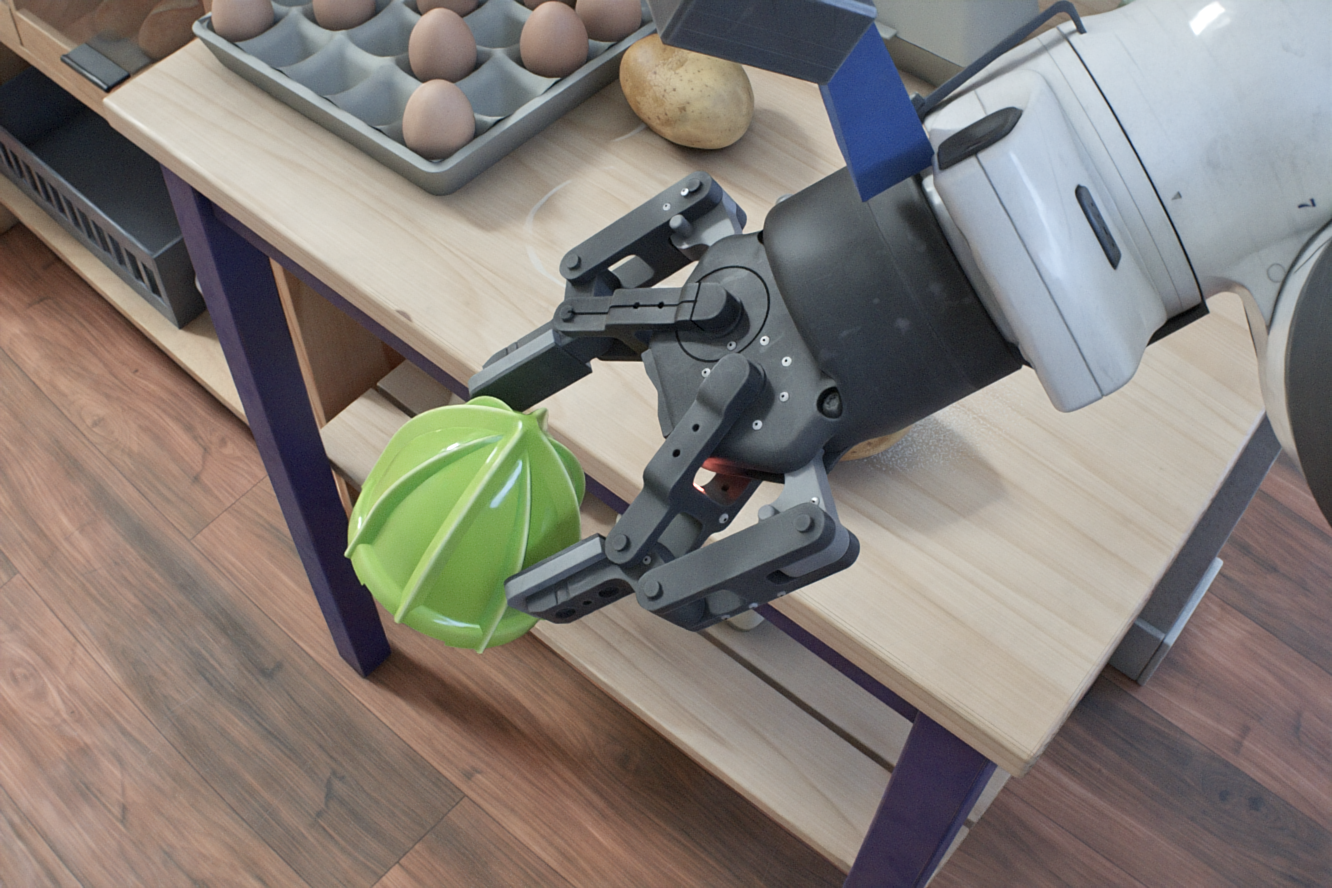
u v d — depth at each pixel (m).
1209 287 0.335
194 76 0.837
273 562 1.545
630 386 0.678
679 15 0.252
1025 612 0.602
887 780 1.016
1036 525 0.631
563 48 0.772
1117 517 0.634
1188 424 0.670
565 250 0.735
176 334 1.573
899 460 0.653
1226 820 1.357
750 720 1.047
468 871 1.327
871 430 0.370
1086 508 0.637
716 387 0.375
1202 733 1.423
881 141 0.308
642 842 1.351
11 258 1.852
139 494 1.599
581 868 1.332
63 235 1.682
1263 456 1.134
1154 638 1.390
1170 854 1.336
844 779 1.016
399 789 1.379
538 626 1.094
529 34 0.772
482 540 0.401
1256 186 0.312
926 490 0.643
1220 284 0.335
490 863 1.333
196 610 1.502
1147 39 0.317
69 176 1.747
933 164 0.310
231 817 1.351
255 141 0.794
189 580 1.526
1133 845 1.344
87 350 1.741
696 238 0.419
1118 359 0.290
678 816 1.369
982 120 0.313
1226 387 0.686
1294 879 1.311
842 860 0.977
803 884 1.324
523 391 0.443
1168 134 0.310
